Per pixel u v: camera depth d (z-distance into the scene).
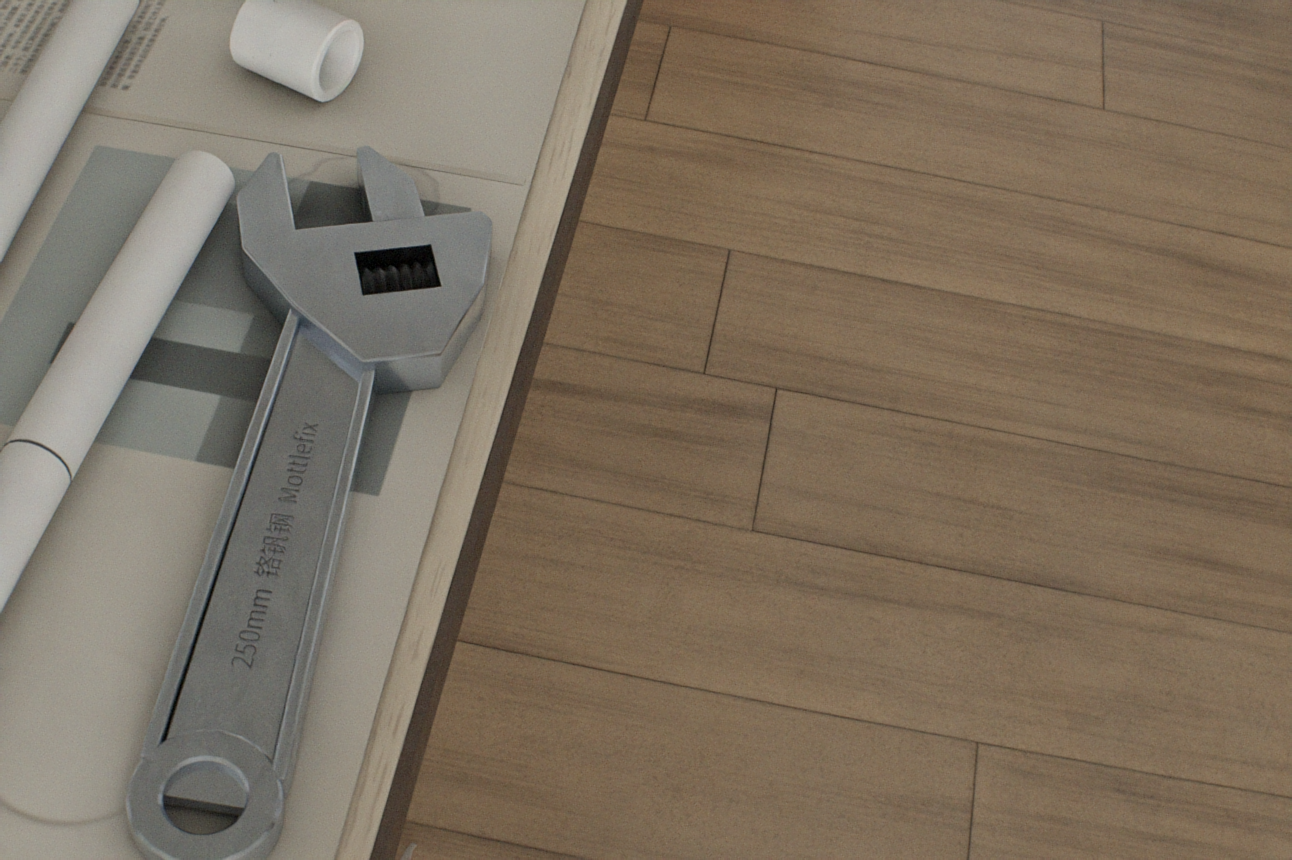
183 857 0.424
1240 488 1.549
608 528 1.461
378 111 0.620
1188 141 1.851
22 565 0.475
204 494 0.508
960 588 1.453
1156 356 1.643
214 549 0.482
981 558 1.475
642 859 1.273
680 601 1.421
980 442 1.556
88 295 0.553
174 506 0.504
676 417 1.543
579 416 1.535
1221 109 1.893
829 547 1.468
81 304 0.550
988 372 1.610
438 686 0.487
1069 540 1.495
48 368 0.532
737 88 1.835
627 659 1.382
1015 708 1.383
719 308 1.631
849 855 1.289
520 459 1.499
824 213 1.726
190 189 0.559
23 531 0.475
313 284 0.543
